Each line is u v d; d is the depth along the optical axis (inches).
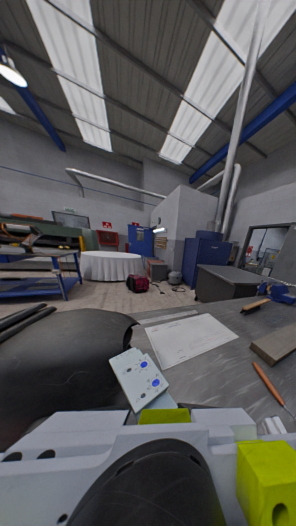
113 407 4.26
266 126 172.09
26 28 111.97
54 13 102.00
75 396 6.84
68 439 2.54
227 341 19.06
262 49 107.29
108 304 80.86
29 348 6.76
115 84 145.32
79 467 2.11
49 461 2.16
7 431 6.18
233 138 107.07
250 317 26.98
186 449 2.39
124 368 5.02
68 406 6.73
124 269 121.79
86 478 2.07
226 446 2.79
